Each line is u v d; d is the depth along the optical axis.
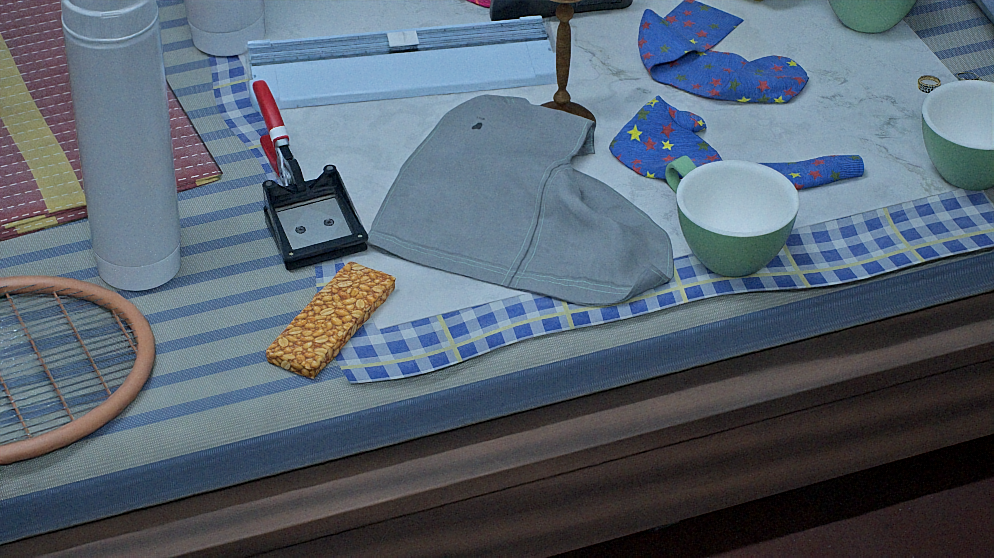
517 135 1.921
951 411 1.914
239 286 1.793
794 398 1.821
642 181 1.897
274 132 1.868
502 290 1.790
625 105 1.977
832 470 1.905
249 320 1.763
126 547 1.684
